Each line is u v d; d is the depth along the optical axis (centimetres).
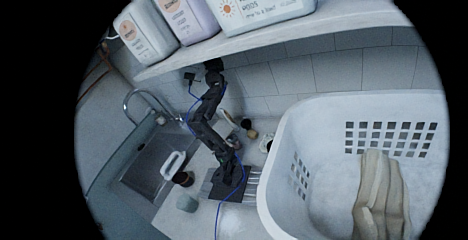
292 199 38.6
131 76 95.2
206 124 45.7
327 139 48.4
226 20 28.8
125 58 82.4
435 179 37.4
